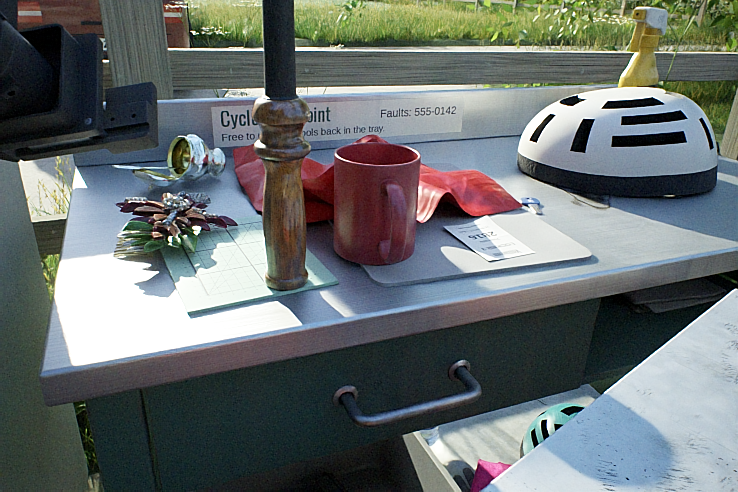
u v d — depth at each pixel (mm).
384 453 1067
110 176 772
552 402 1273
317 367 510
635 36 952
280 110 431
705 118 780
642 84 978
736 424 395
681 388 429
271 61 426
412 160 561
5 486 534
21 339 673
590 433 383
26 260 759
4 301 621
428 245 593
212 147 862
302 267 501
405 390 562
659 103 764
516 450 1137
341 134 929
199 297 483
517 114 1041
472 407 608
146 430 476
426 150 946
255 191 702
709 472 355
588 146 760
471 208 681
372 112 934
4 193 689
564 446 371
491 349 584
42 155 374
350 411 510
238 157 806
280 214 469
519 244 599
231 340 436
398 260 511
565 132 779
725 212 725
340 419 545
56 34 362
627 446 373
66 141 366
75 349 416
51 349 415
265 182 469
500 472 1053
